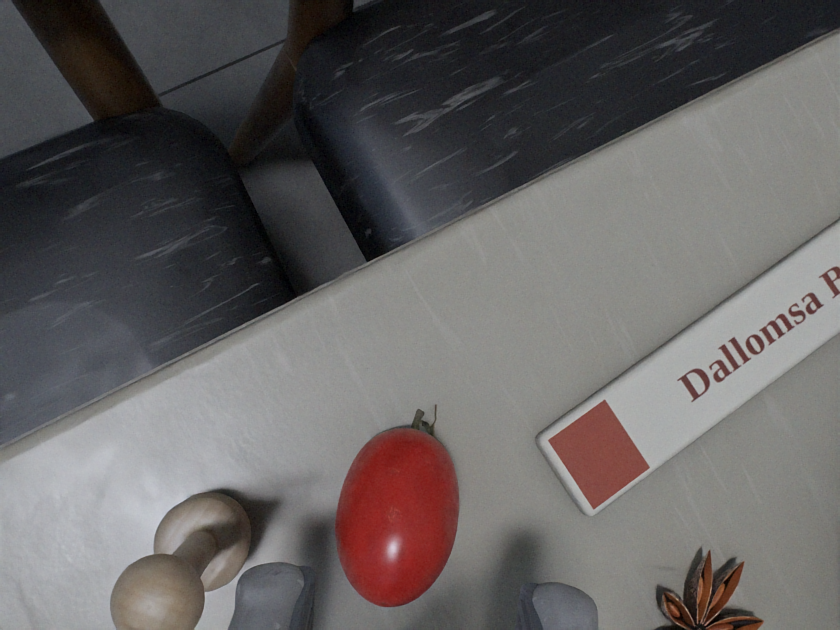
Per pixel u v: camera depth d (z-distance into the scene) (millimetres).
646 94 568
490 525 237
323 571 230
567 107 559
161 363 505
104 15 467
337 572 230
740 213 259
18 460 222
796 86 267
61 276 502
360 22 556
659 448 239
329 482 233
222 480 229
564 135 557
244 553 203
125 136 524
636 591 241
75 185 512
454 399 240
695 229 256
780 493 250
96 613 220
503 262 247
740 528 248
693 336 245
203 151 533
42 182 510
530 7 566
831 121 267
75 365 497
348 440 235
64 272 503
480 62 555
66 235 506
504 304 245
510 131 552
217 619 224
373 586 201
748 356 246
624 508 243
